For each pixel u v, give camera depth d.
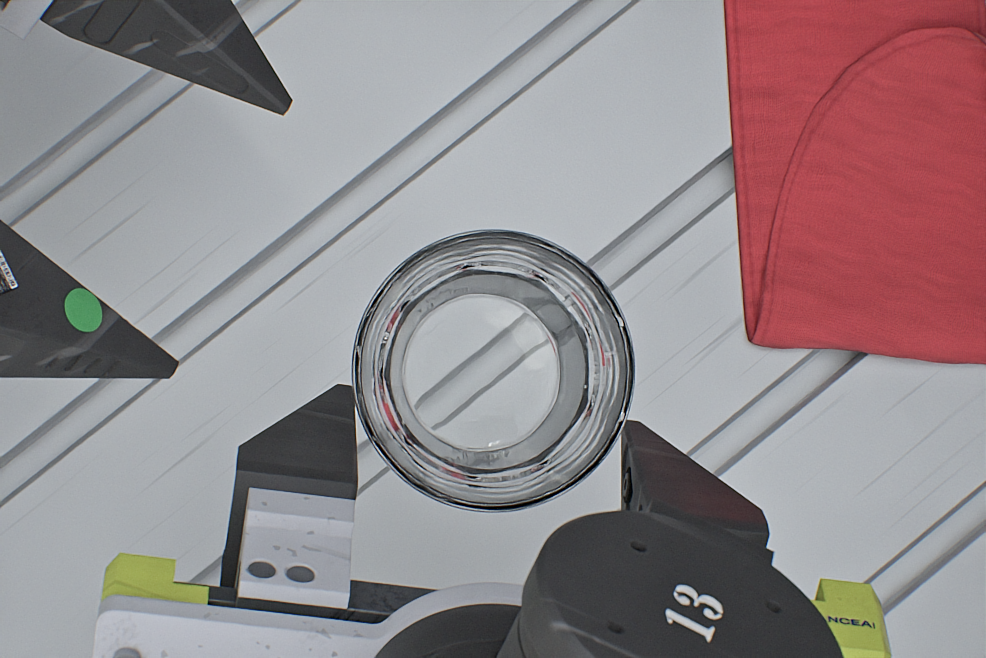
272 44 0.823
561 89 0.827
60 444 0.820
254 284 0.828
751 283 0.823
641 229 0.837
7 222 0.825
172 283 0.815
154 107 0.831
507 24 0.828
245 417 0.813
